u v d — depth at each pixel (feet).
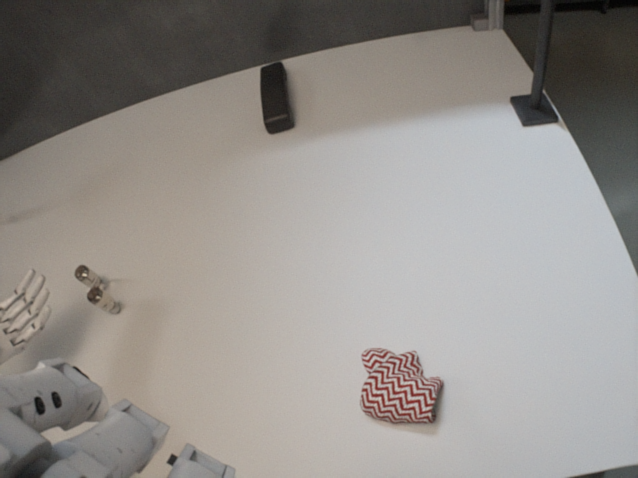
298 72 2.414
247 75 2.547
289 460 1.257
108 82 2.578
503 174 1.646
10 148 2.998
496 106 1.867
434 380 1.223
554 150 1.643
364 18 2.292
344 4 2.210
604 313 1.226
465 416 1.195
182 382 1.506
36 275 2.080
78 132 2.829
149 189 2.177
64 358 1.709
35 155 2.886
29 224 2.377
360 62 2.318
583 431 1.051
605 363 1.138
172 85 2.665
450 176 1.710
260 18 2.275
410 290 1.483
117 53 2.385
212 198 2.001
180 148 2.301
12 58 2.260
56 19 2.082
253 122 2.248
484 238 1.514
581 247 1.379
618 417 1.034
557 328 1.255
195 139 2.308
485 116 1.848
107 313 1.786
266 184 1.956
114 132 2.640
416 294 1.468
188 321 1.651
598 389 1.103
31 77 2.426
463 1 2.156
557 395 1.139
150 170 2.269
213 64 2.545
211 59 2.510
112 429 0.236
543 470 1.029
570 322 1.251
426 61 2.182
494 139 1.759
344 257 1.630
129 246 1.980
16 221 2.454
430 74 2.110
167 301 1.734
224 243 1.825
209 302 1.676
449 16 2.255
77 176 2.485
